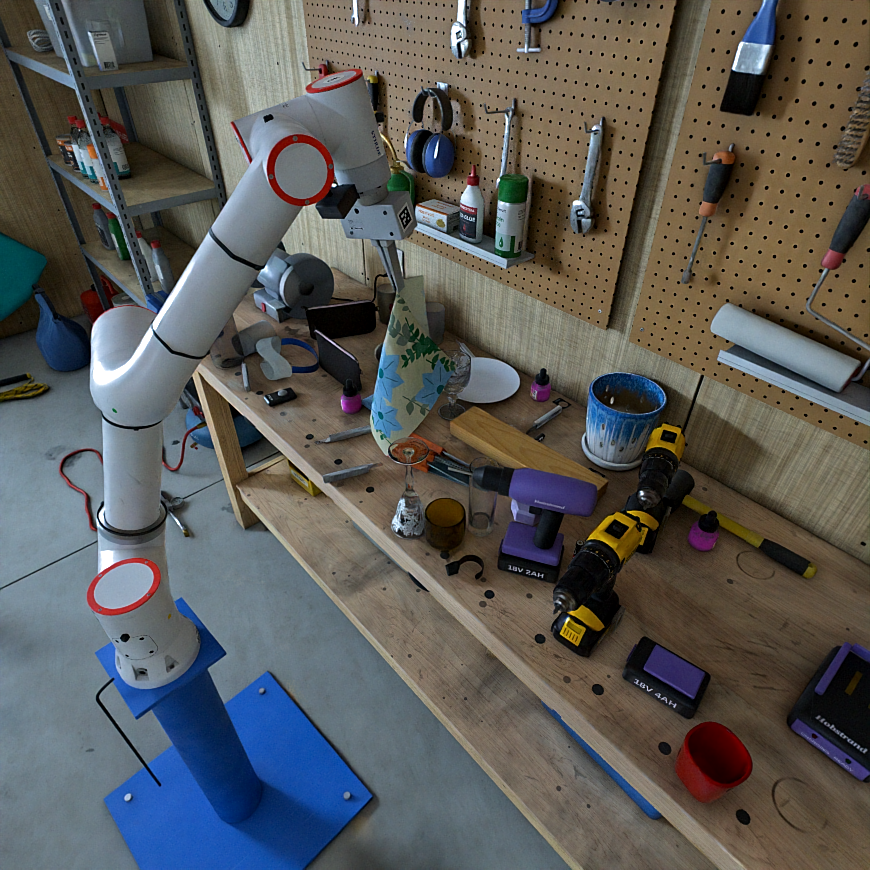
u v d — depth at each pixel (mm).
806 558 1149
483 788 1649
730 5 907
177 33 2310
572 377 1515
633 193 1154
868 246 906
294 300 1750
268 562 2245
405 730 1768
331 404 1519
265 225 719
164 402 806
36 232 3360
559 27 1124
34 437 2797
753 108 924
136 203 2390
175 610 1084
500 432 1378
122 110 3037
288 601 2112
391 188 1567
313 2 1611
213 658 1135
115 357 820
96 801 1613
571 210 1246
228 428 2077
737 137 977
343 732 1762
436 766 1692
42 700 1827
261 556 2266
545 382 1506
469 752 1559
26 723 1773
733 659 983
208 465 2659
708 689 943
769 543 1141
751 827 795
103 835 1552
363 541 2012
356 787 1635
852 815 807
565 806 1396
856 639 1014
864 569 1130
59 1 1938
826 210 927
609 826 1365
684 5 974
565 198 1275
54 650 1956
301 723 1768
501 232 1345
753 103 914
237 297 765
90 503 2471
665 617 1044
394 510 1235
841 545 1166
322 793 1622
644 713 912
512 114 1266
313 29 1658
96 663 1923
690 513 1237
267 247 741
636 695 934
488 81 1296
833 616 1049
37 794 1625
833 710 868
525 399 1544
